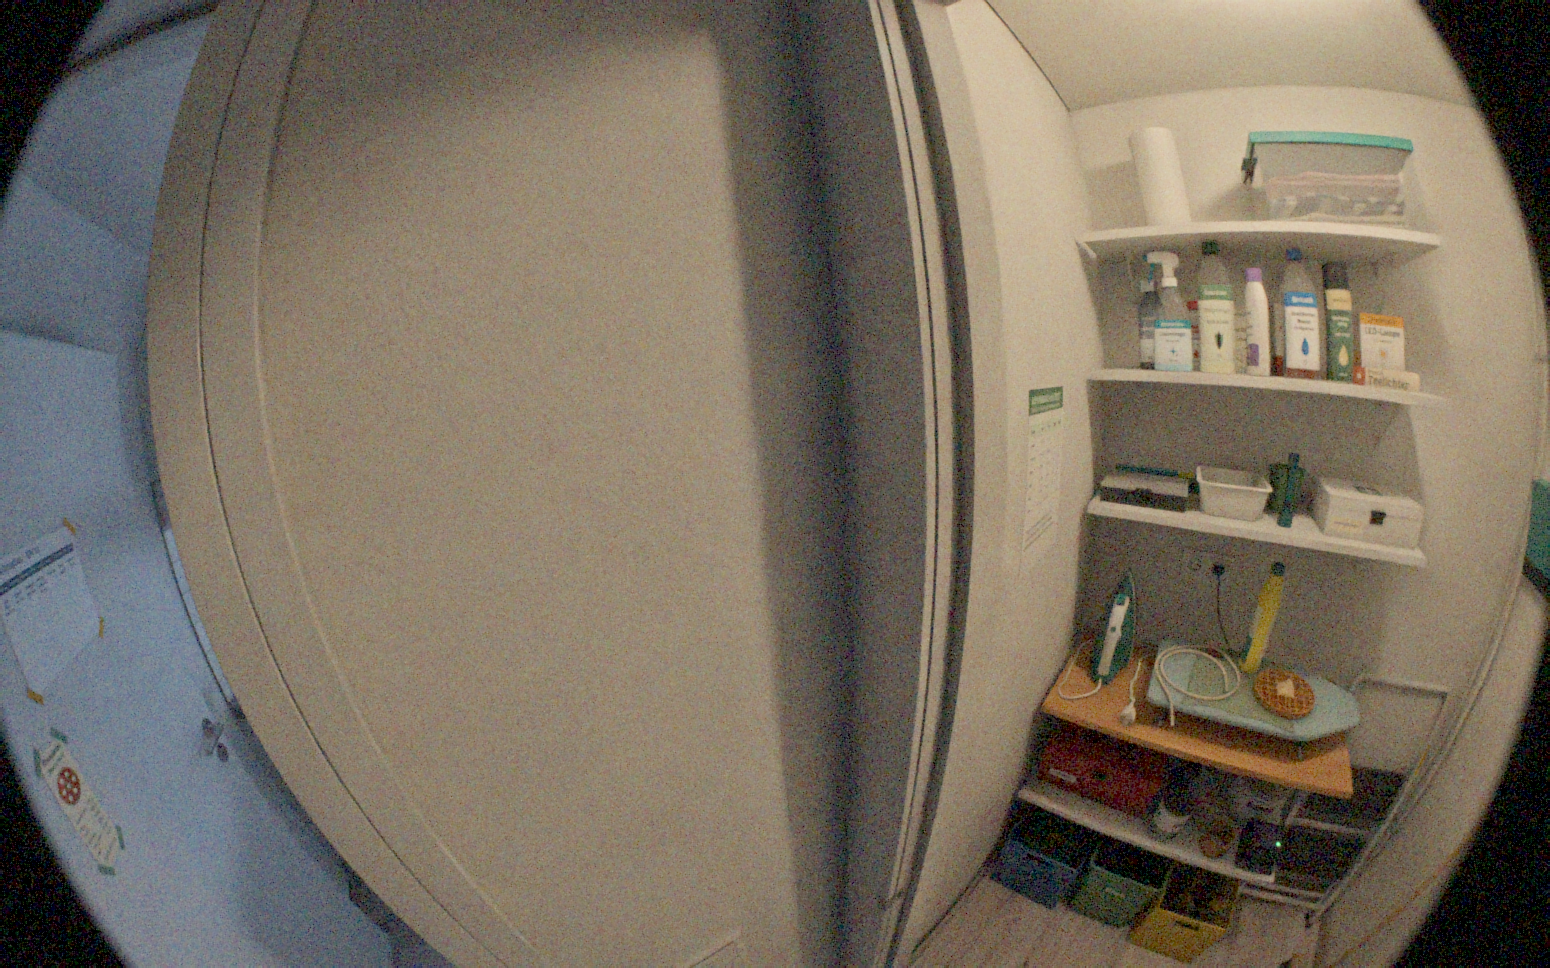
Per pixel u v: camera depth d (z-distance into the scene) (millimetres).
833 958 501
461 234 163
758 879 339
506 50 152
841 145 258
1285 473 567
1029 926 820
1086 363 839
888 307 264
